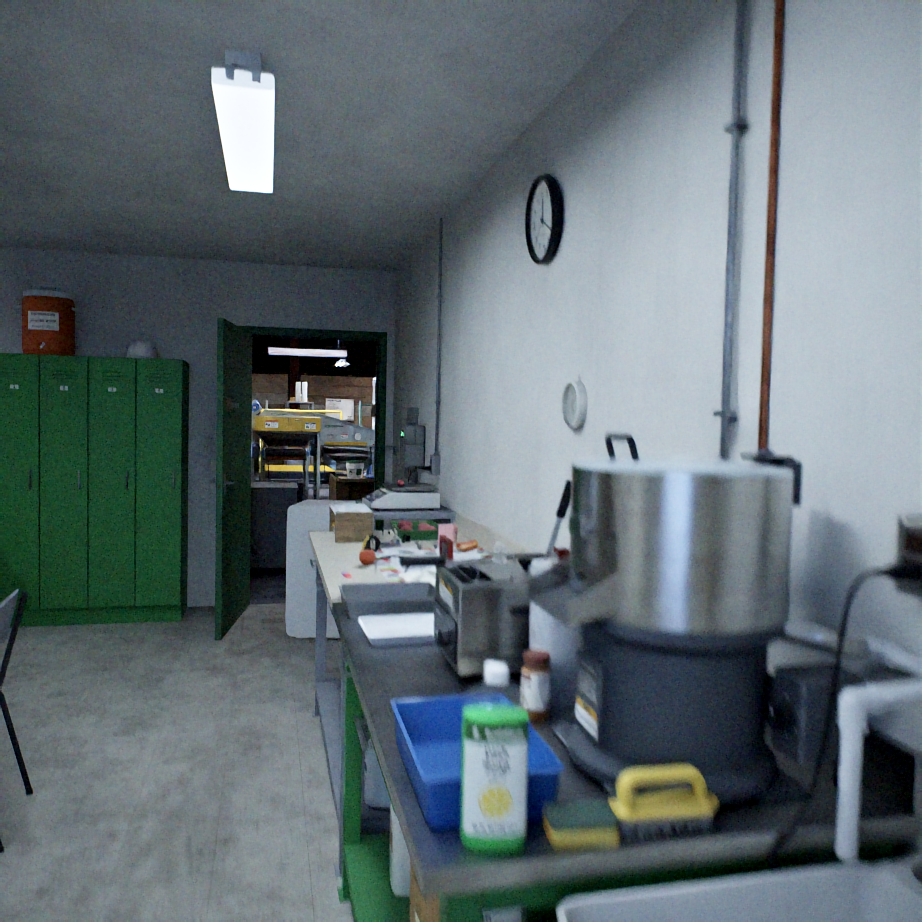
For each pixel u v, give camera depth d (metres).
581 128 2.563
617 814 1.116
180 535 5.593
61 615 5.466
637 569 1.201
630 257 2.204
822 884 1.118
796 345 1.506
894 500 1.266
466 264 4.045
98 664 4.652
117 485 5.480
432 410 4.843
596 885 1.113
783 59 1.554
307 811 2.989
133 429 5.487
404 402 5.845
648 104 2.109
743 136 1.683
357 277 6.248
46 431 5.360
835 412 1.400
